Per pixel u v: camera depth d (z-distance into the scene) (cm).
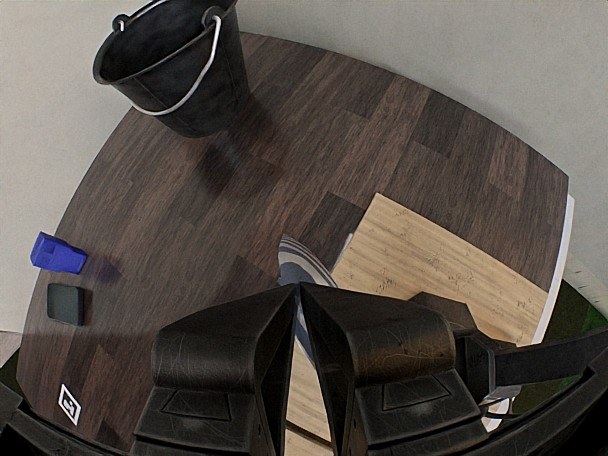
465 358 27.7
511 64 45.9
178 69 37.5
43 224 68.4
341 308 6.5
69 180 72.9
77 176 75.5
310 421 40.0
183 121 51.7
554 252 42.6
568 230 43.2
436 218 48.5
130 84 36.7
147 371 47.1
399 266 45.6
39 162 58.4
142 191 58.6
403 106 55.9
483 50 48.6
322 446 38.6
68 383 47.7
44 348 51.2
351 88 58.8
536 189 46.8
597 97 31.0
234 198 54.7
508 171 48.8
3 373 122.3
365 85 58.6
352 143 54.8
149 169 60.0
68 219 60.7
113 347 49.3
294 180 54.1
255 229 52.4
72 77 55.2
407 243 46.4
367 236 47.7
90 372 48.1
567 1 19.5
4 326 56.8
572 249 78.7
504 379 21.6
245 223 53.0
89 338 50.5
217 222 53.8
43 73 45.0
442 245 45.4
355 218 50.6
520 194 47.1
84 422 44.2
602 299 78.9
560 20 25.2
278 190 54.0
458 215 48.1
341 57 62.1
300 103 59.2
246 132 58.8
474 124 52.8
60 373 48.7
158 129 63.2
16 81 37.5
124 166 61.7
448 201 49.1
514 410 85.2
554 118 47.8
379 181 51.9
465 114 53.7
